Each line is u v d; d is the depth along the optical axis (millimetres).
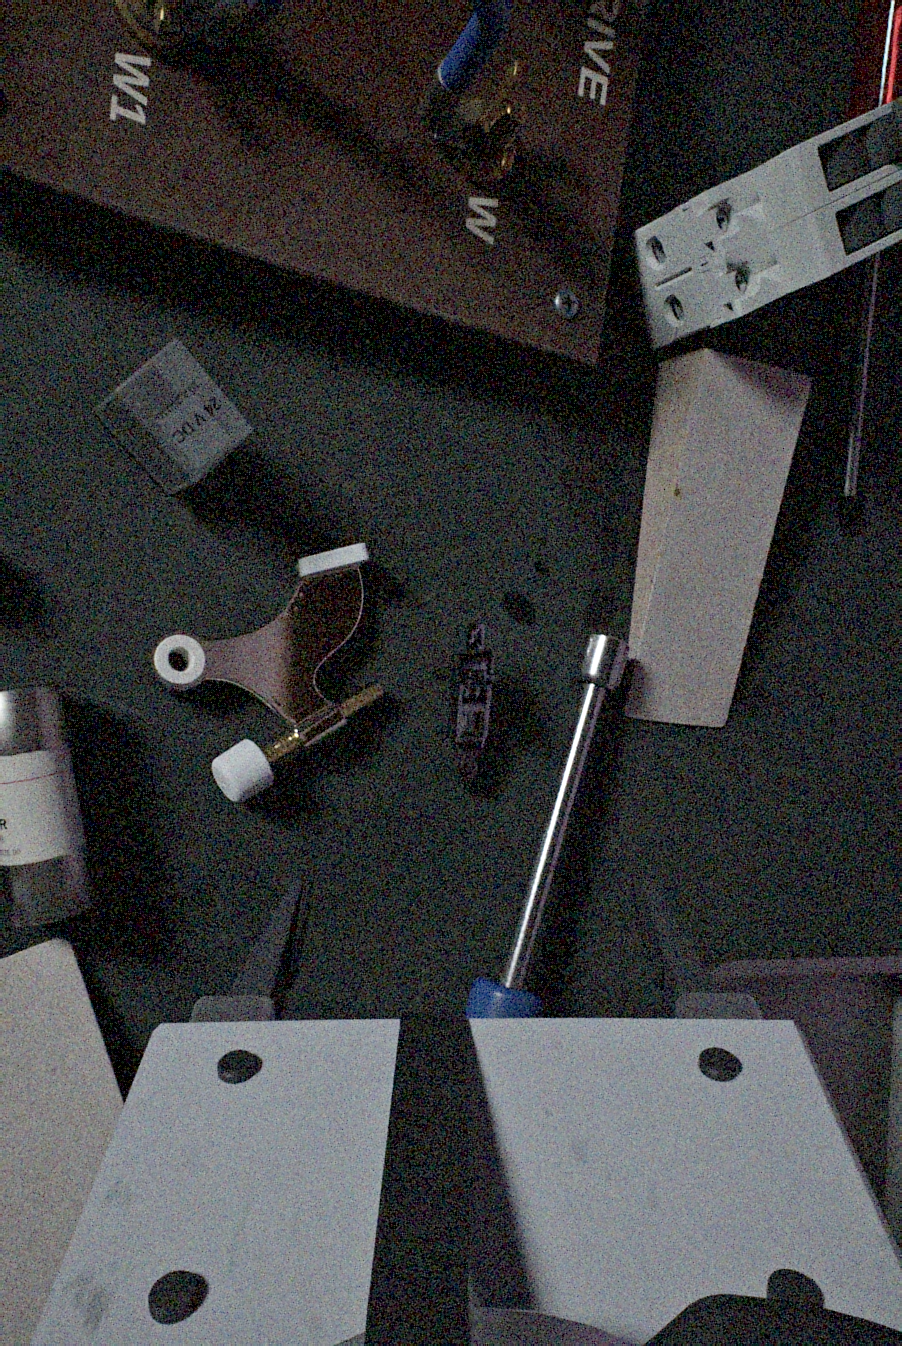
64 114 277
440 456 352
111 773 311
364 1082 178
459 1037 184
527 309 337
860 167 336
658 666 388
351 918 345
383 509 344
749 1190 159
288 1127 170
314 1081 179
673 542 378
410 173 318
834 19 414
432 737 355
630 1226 154
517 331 335
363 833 346
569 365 350
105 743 310
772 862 422
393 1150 154
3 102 271
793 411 386
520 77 310
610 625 385
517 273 335
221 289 319
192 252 301
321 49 305
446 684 357
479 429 358
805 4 408
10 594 298
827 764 432
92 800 309
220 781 318
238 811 328
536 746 373
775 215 338
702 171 393
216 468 320
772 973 391
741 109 398
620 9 346
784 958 393
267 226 300
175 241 295
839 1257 150
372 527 343
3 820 282
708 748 406
